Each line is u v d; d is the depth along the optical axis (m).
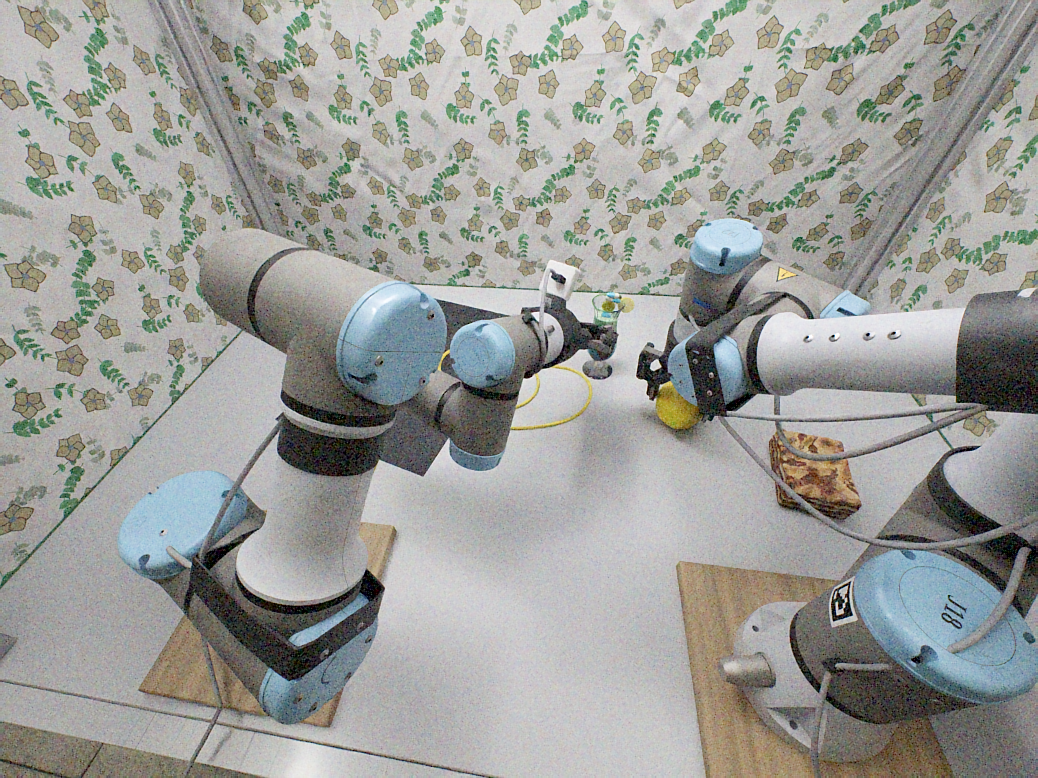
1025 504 0.284
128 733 0.421
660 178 0.756
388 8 0.641
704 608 0.464
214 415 0.720
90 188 0.589
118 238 0.631
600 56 0.645
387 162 0.804
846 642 0.303
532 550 0.534
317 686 0.296
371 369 0.227
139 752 0.998
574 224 0.838
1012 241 0.554
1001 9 0.552
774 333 0.297
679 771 0.384
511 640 0.463
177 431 0.697
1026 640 0.263
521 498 0.586
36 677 0.455
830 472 0.554
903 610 0.271
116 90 0.612
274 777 0.393
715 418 0.674
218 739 0.415
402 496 0.595
